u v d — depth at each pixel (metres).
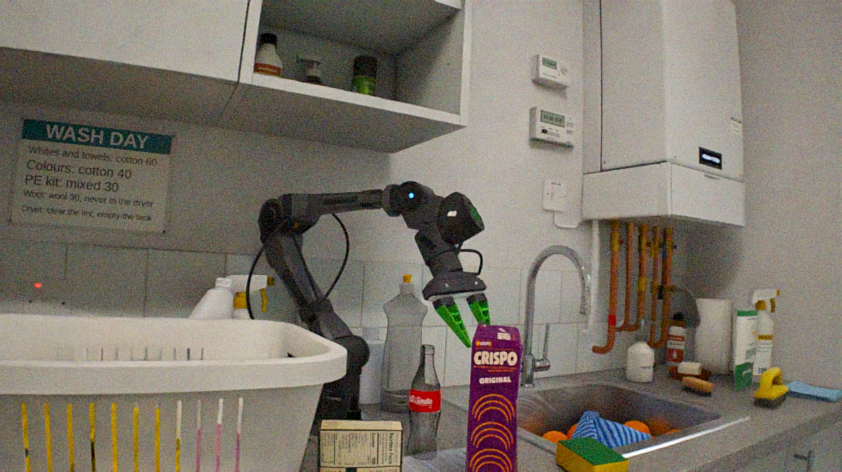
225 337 0.738
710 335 1.472
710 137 1.331
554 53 1.454
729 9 1.432
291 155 1.072
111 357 0.647
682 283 1.712
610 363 1.520
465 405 1.069
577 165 1.482
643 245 1.494
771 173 1.484
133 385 0.414
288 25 1.015
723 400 1.151
